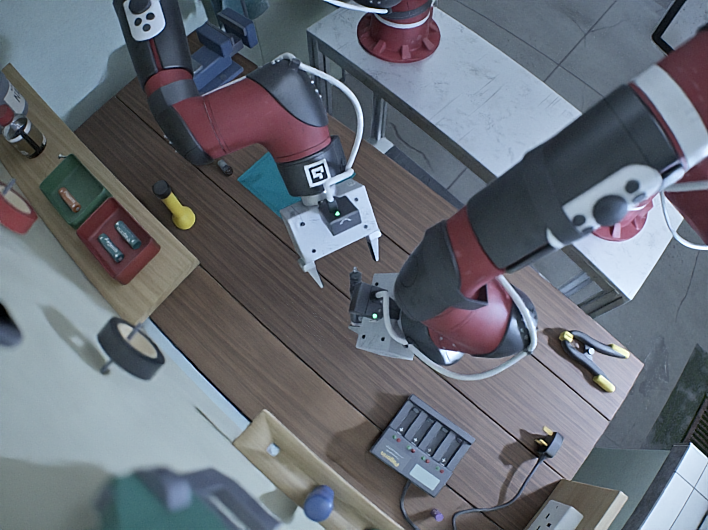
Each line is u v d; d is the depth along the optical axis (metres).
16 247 0.402
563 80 2.172
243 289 0.911
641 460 0.969
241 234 0.947
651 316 1.790
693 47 0.282
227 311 0.898
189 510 0.167
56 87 0.999
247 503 0.228
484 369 0.865
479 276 0.419
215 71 1.043
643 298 1.815
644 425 1.648
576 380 0.856
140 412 0.348
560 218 0.358
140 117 1.045
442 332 0.499
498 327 0.502
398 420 0.815
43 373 0.250
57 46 0.922
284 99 0.552
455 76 1.046
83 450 0.217
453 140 0.990
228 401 0.852
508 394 0.850
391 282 0.695
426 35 1.052
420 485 0.767
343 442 0.823
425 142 2.035
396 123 2.066
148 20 0.534
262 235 0.947
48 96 0.996
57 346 0.307
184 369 0.770
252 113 0.554
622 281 0.891
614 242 0.918
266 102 0.551
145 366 0.347
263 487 0.445
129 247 0.611
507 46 2.235
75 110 1.101
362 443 0.823
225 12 1.013
